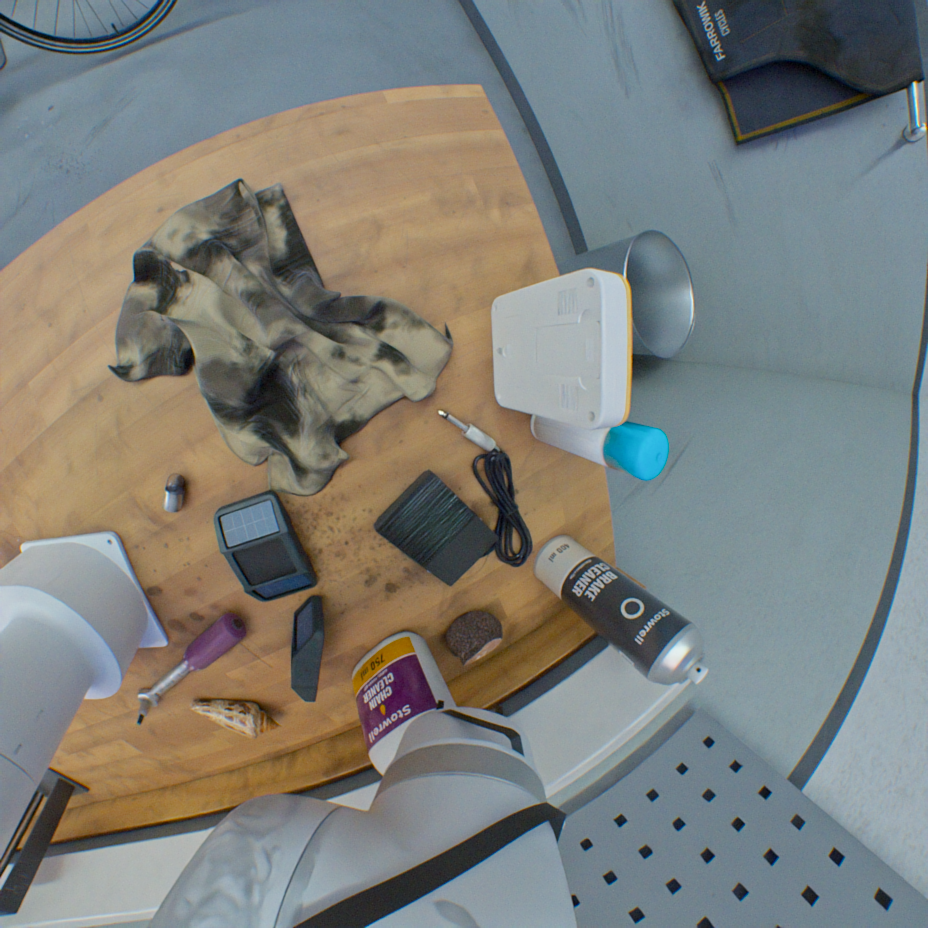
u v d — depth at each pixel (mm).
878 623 167
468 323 264
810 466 407
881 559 212
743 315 751
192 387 198
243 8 447
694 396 812
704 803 145
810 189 374
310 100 713
